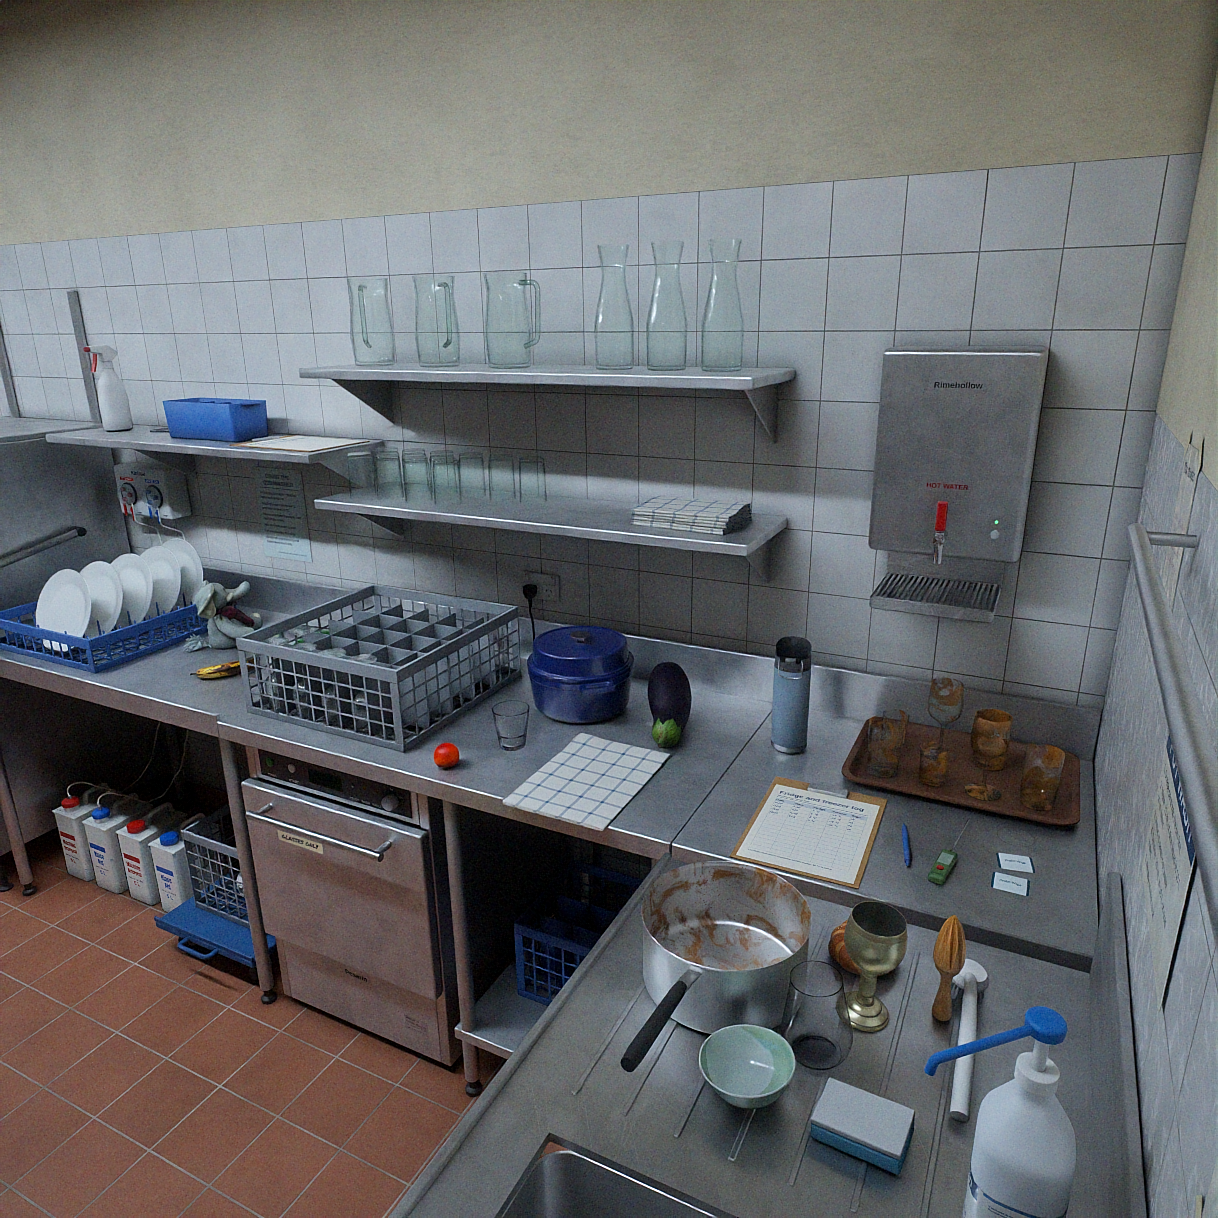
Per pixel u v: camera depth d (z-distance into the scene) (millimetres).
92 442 2704
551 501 2290
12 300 3156
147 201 2725
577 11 1974
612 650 2104
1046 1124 804
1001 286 1754
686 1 1866
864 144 1792
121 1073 2264
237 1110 2154
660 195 2007
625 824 1706
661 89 1940
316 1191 1951
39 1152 2051
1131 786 1280
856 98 1775
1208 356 1148
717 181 1942
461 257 2284
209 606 2580
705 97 1904
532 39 2038
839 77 1778
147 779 3395
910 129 1747
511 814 1805
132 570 2802
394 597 2539
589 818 1712
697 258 2010
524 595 2461
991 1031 1205
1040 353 1648
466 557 2558
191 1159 2029
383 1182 1969
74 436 2747
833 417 1974
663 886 1356
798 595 2131
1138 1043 942
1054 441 1789
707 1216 981
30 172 2924
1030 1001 1256
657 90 1944
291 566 2898
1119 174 1618
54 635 2507
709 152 1932
